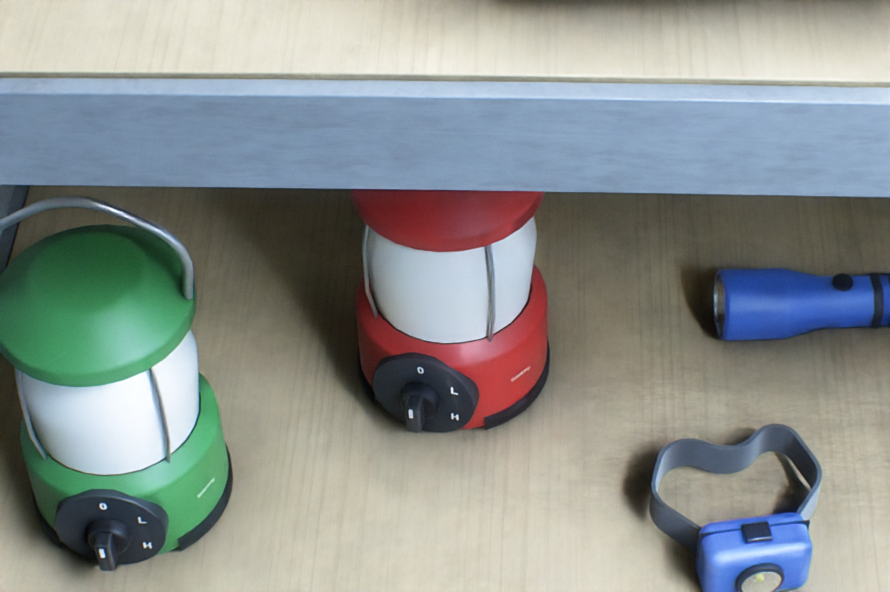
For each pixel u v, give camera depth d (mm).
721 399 1189
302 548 1120
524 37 796
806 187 801
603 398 1192
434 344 1131
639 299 1247
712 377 1201
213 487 1115
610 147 790
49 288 1015
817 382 1196
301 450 1169
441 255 1081
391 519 1133
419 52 791
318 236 1292
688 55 786
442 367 1128
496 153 795
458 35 798
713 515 1129
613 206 1306
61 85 786
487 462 1160
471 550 1116
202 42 799
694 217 1297
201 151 801
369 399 1195
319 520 1133
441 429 1167
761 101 770
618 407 1187
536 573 1104
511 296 1121
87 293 1012
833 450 1160
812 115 773
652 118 778
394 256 1094
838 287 1198
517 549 1116
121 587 1104
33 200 1322
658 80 779
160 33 804
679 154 791
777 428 1137
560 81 781
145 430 1049
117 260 1028
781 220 1293
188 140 797
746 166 794
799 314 1194
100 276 1019
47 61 793
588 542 1118
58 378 1004
